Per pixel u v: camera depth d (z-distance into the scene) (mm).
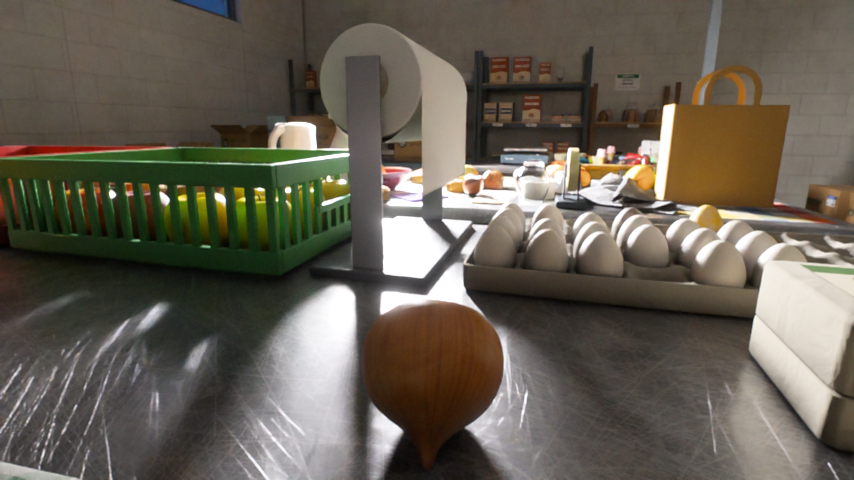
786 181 4388
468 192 1267
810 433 220
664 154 1171
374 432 223
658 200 1074
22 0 2524
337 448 211
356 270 447
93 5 2935
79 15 2851
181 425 226
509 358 296
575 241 455
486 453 209
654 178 1352
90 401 244
